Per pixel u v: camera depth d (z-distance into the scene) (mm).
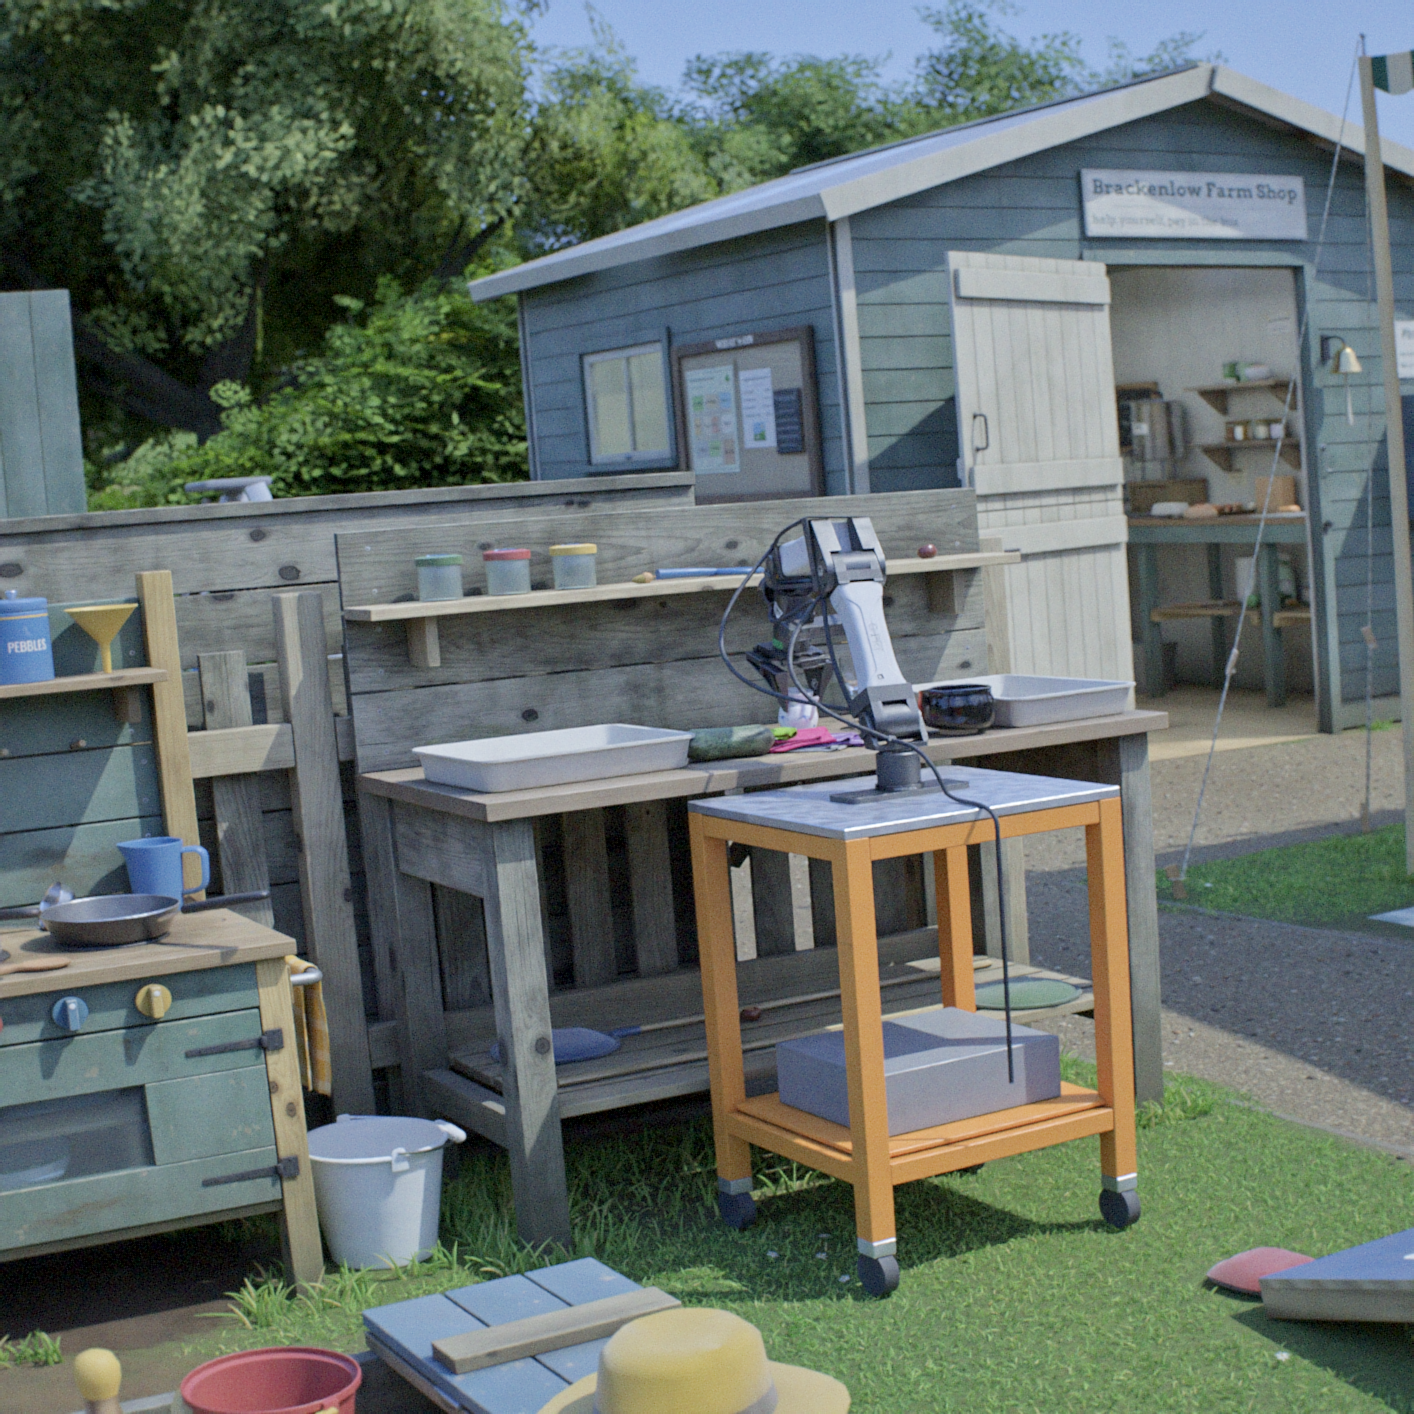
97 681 3283
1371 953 4944
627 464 8955
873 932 3025
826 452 7771
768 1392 1990
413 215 18158
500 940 3261
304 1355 2217
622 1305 2279
